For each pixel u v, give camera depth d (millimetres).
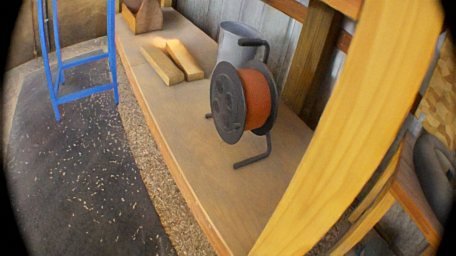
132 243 672
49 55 1378
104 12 1648
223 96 700
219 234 559
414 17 124
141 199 814
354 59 193
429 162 392
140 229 723
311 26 878
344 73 207
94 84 1245
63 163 784
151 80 987
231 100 659
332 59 1004
